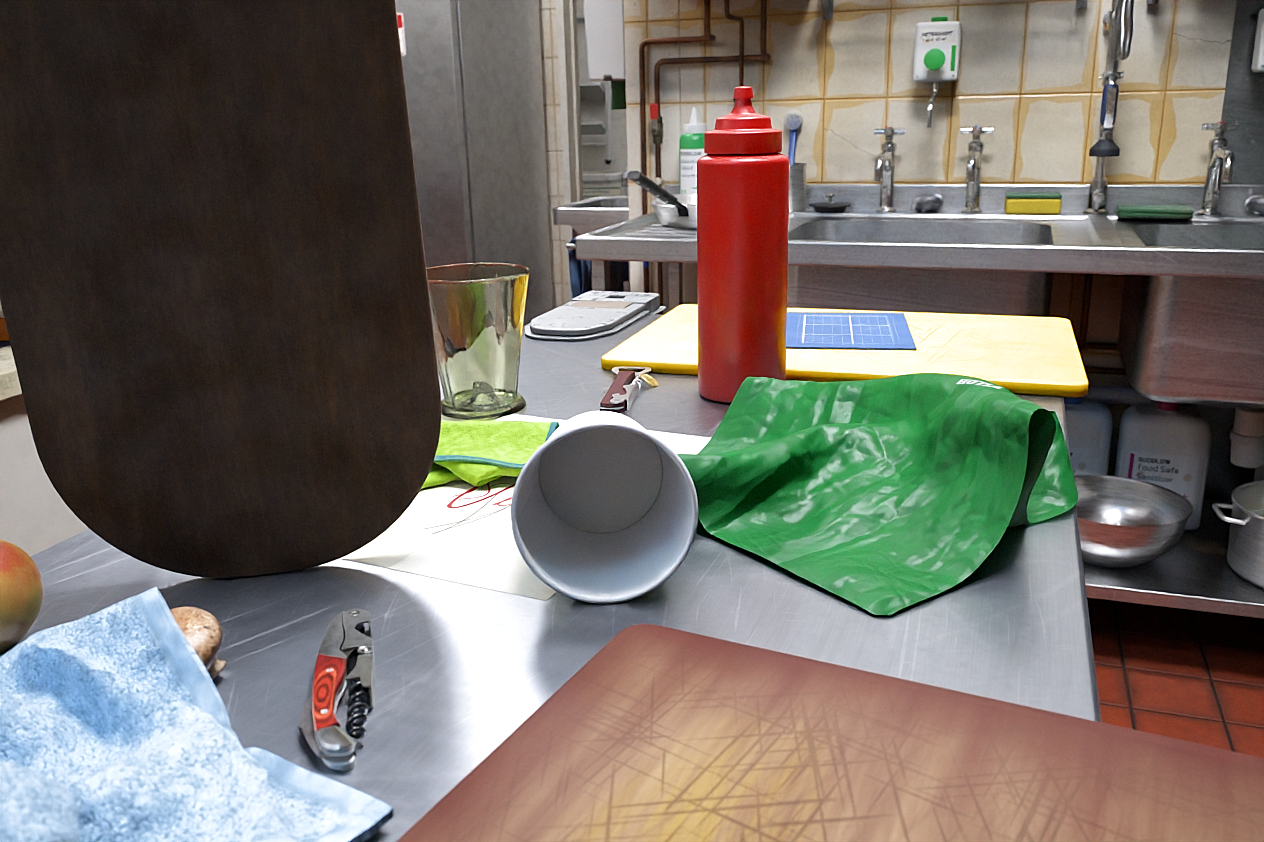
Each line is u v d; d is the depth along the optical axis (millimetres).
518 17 4445
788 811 375
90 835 354
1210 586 2108
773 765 401
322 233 556
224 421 575
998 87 2491
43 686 463
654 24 2717
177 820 367
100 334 550
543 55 4731
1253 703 2064
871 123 2609
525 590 577
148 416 566
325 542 604
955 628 525
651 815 375
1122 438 2384
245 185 543
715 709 439
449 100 4029
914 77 2460
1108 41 2326
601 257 2255
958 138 2552
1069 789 383
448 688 483
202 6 516
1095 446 2387
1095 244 2017
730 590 572
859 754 406
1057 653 499
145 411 565
